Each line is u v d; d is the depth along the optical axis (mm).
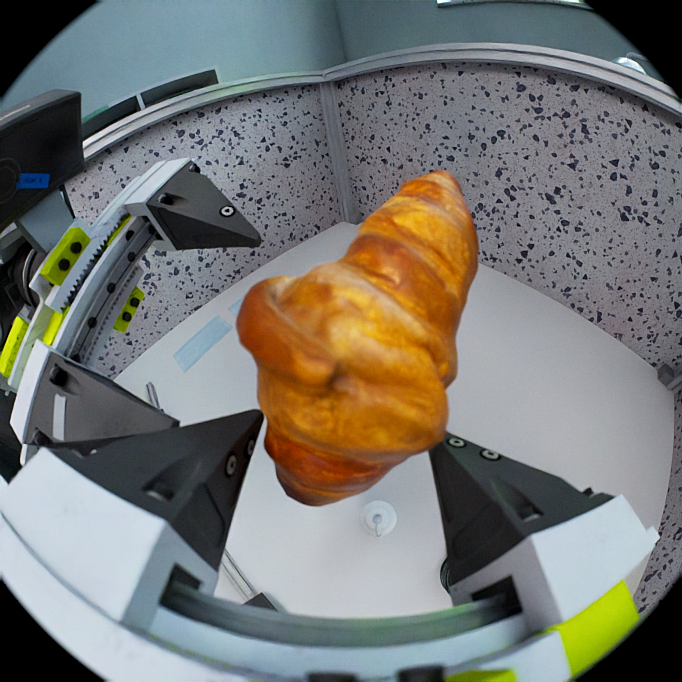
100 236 80
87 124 378
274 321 52
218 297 714
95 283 82
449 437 84
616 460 231
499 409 366
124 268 93
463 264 65
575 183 297
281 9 531
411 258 59
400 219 65
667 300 220
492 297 537
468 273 68
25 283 66
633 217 224
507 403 369
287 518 310
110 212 84
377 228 68
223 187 556
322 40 793
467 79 302
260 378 70
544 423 326
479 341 464
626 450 232
